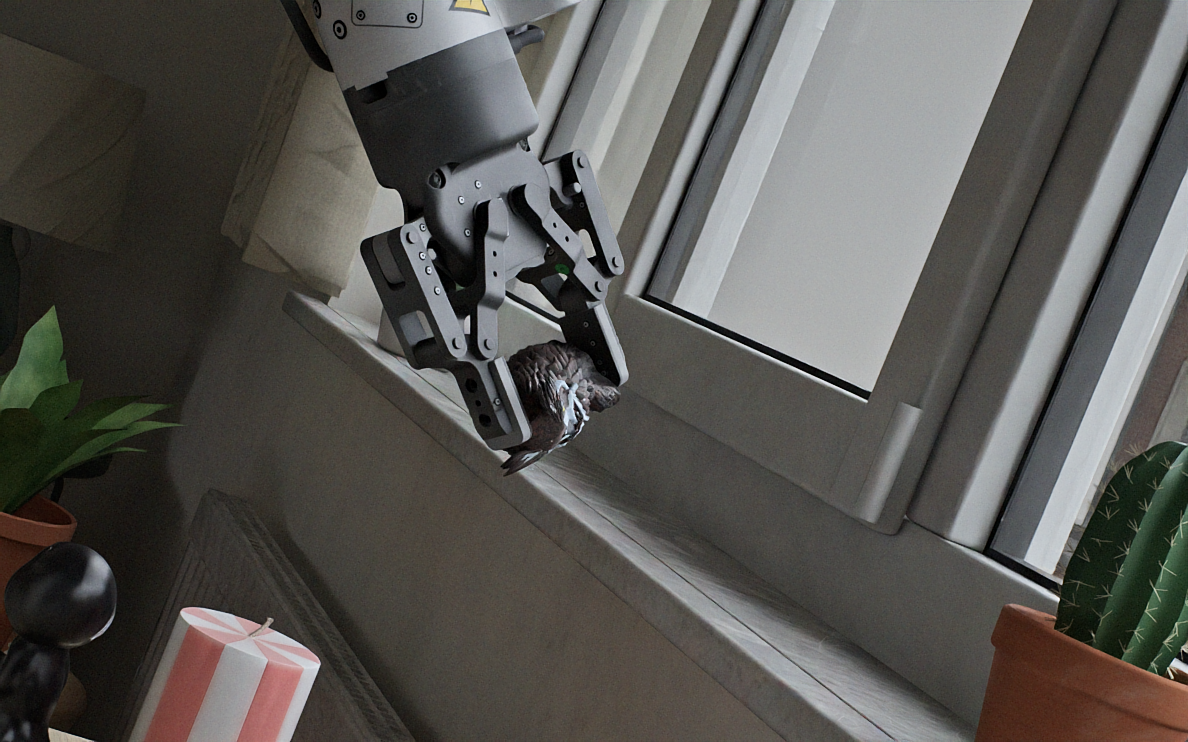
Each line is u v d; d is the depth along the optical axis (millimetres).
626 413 1699
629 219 1769
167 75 2717
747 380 1469
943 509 1237
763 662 1068
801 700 1016
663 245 1734
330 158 2042
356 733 1451
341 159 2041
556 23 2206
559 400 998
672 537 1427
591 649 1341
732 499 1482
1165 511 908
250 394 2382
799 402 1389
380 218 2211
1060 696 898
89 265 2730
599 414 1748
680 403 1555
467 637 1538
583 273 1043
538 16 1022
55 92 2415
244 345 2490
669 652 1242
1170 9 1209
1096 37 1247
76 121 2427
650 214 1731
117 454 2781
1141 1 1232
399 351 1953
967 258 1261
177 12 2708
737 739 1136
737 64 1723
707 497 1518
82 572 1086
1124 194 1220
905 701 1127
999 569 1173
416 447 1790
